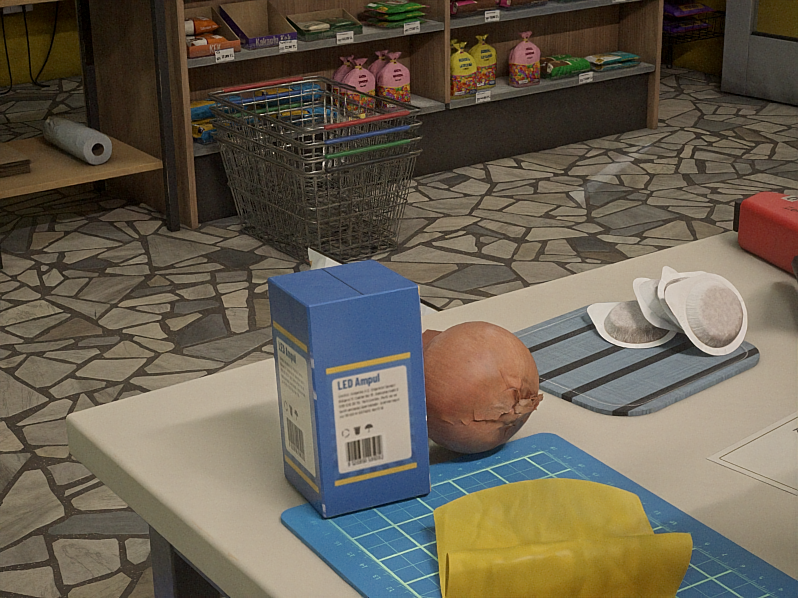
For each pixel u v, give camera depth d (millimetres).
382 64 3978
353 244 3557
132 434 877
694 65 5312
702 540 746
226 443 864
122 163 3604
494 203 3848
